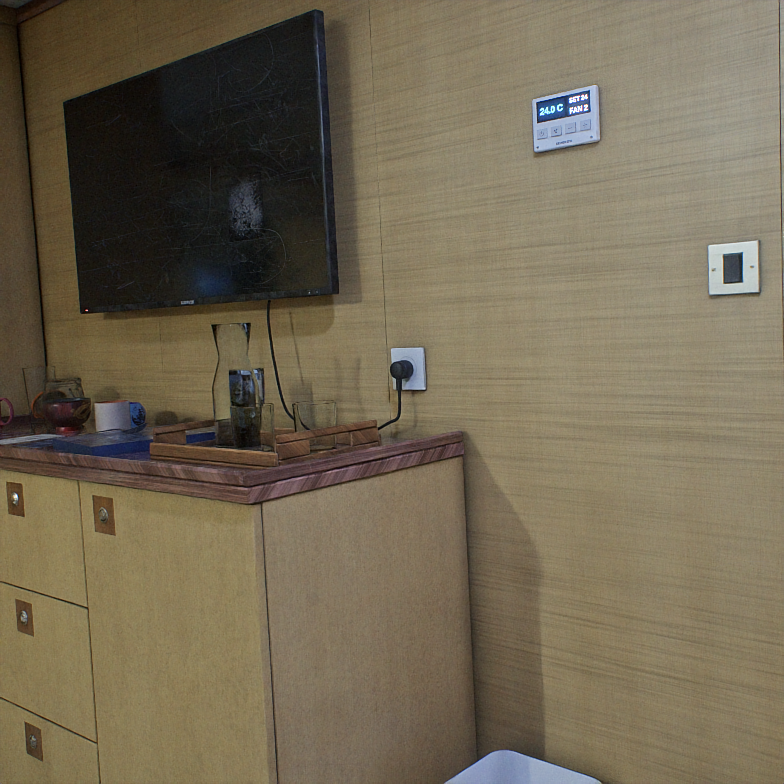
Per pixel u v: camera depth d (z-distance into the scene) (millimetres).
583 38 1559
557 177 1615
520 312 1690
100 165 2409
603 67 1540
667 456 1527
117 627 1698
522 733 1773
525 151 1652
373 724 1618
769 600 1438
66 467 1746
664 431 1526
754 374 1421
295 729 1483
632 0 1497
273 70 1951
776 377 1400
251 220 2040
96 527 1715
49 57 2662
